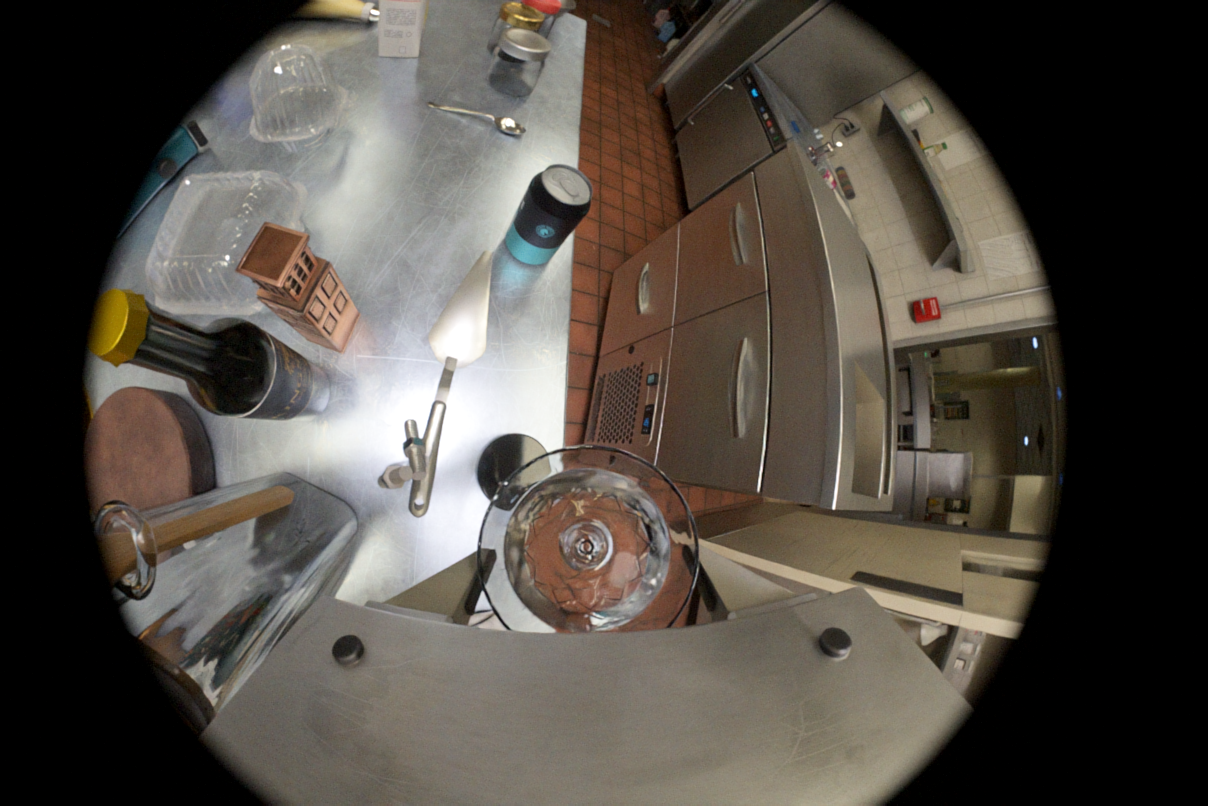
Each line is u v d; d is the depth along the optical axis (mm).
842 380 409
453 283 270
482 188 282
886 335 707
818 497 412
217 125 127
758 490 526
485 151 282
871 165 1022
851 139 1077
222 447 169
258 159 164
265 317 189
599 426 1148
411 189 248
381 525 235
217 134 130
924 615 407
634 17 1890
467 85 268
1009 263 493
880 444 590
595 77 1505
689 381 770
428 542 252
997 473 4213
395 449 244
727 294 692
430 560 251
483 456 262
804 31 636
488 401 283
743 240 671
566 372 319
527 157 306
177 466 124
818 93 976
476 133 277
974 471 4934
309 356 211
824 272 448
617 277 1285
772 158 567
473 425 276
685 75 1405
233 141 144
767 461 522
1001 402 4199
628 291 1168
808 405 464
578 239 1365
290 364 141
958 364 5520
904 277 1017
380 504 236
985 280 622
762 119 991
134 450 101
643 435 898
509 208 296
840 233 534
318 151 197
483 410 281
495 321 288
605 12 1676
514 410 294
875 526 1086
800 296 501
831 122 1155
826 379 437
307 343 210
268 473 190
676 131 1825
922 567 582
